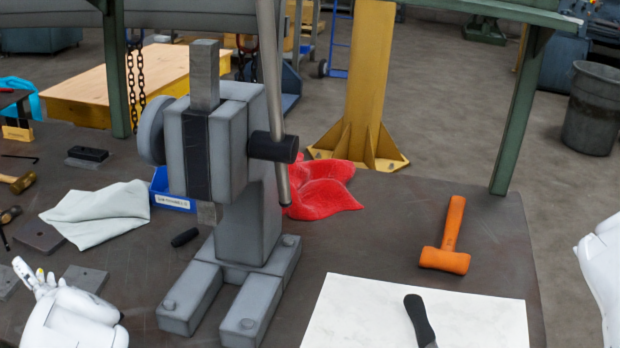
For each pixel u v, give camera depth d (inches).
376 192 43.09
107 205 34.77
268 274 30.07
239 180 22.99
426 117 152.51
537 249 93.18
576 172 125.84
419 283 32.59
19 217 35.16
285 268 30.66
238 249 29.99
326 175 43.81
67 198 38.31
